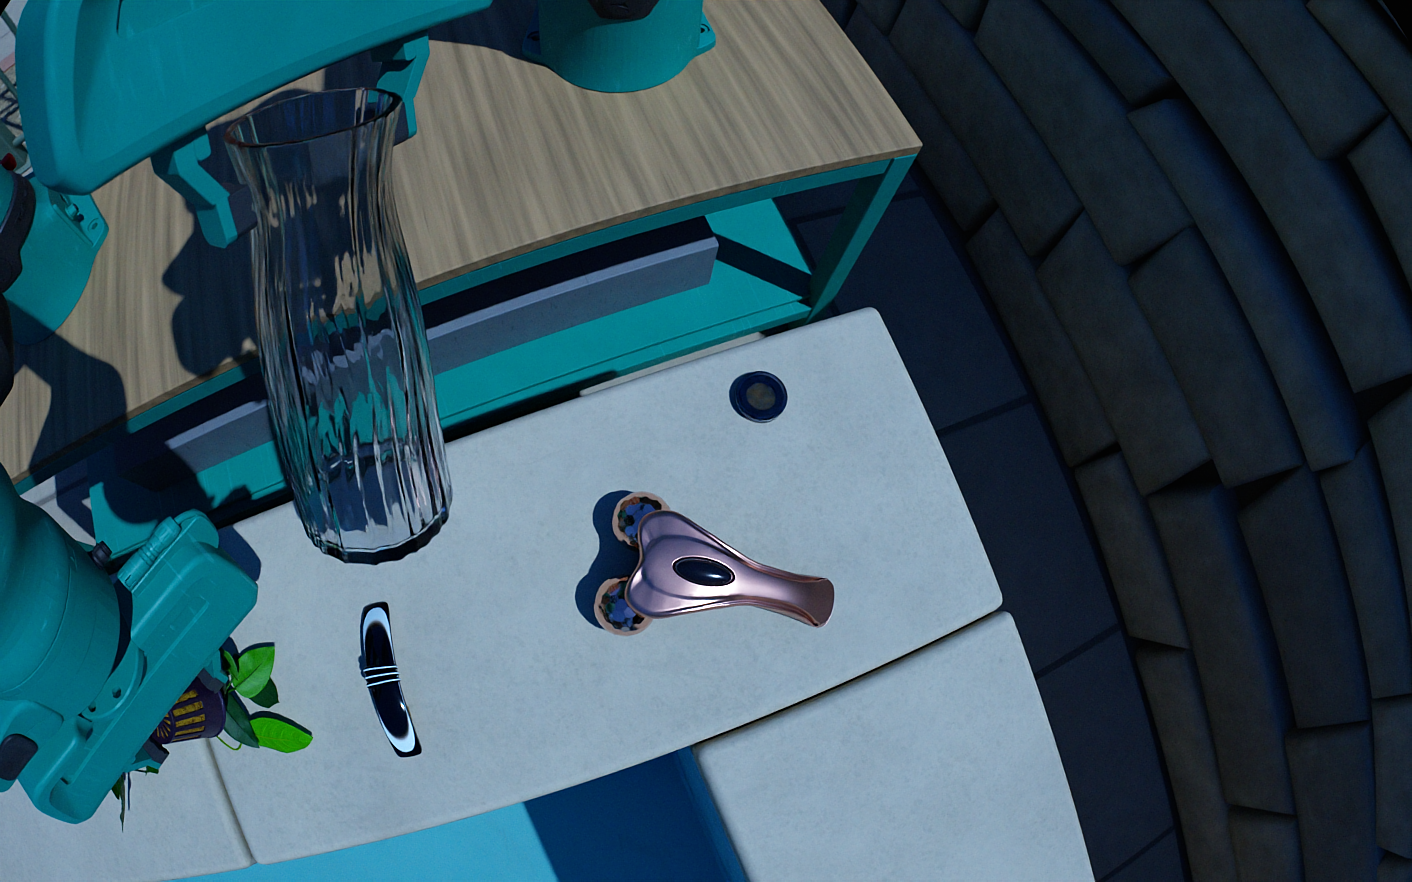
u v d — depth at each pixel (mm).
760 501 502
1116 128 726
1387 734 511
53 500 917
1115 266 843
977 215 1113
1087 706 1008
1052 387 1070
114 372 505
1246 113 533
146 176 555
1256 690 754
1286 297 586
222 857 397
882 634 487
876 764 465
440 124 591
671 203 594
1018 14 784
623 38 558
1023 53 817
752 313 949
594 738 453
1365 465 533
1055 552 1064
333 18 188
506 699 454
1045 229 950
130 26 124
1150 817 967
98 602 232
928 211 1197
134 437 724
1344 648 590
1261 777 749
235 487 824
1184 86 601
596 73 595
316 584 458
